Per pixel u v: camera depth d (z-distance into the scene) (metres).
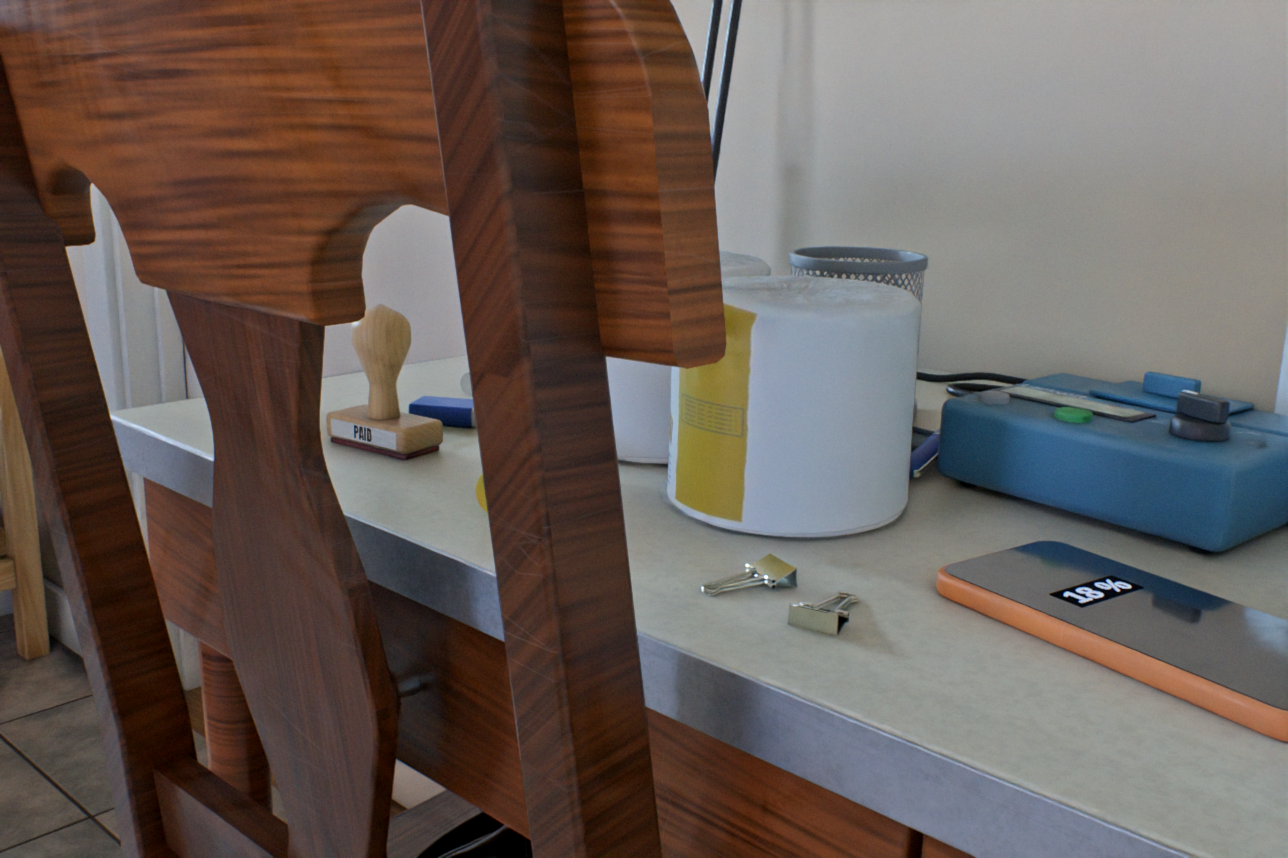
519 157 0.331
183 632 2.003
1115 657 0.432
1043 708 0.407
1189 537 0.547
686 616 0.474
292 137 0.414
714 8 0.923
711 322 0.363
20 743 1.864
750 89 1.005
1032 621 0.459
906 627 0.468
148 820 0.691
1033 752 0.379
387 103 0.381
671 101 0.334
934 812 0.382
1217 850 0.330
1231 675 0.410
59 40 0.504
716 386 0.554
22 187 0.583
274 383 0.480
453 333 1.477
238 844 0.630
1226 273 0.779
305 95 0.402
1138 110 0.799
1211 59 0.765
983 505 0.612
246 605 0.554
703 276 0.356
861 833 0.419
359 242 0.438
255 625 0.553
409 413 0.740
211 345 0.506
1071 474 0.586
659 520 0.581
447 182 0.343
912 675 0.428
